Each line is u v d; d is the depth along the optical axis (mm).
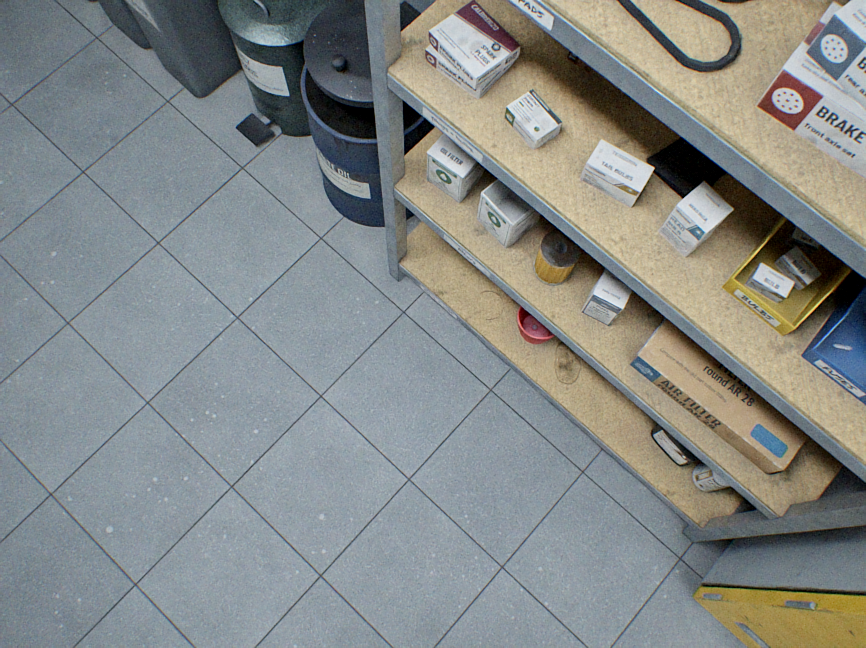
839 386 1067
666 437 1739
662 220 1132
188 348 1994
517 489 1919
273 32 1793
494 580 1854
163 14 1848
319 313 2034
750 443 1356
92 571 1829
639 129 1175
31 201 2099
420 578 1850
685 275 1108
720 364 1396
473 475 1925
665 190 1146
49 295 2023
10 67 2217
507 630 1822
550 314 1485
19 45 2239
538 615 1834
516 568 1864
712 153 797
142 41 2208
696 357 1399
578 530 1895
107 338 1995
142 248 2070
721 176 1156
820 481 1409
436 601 1836
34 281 2033
